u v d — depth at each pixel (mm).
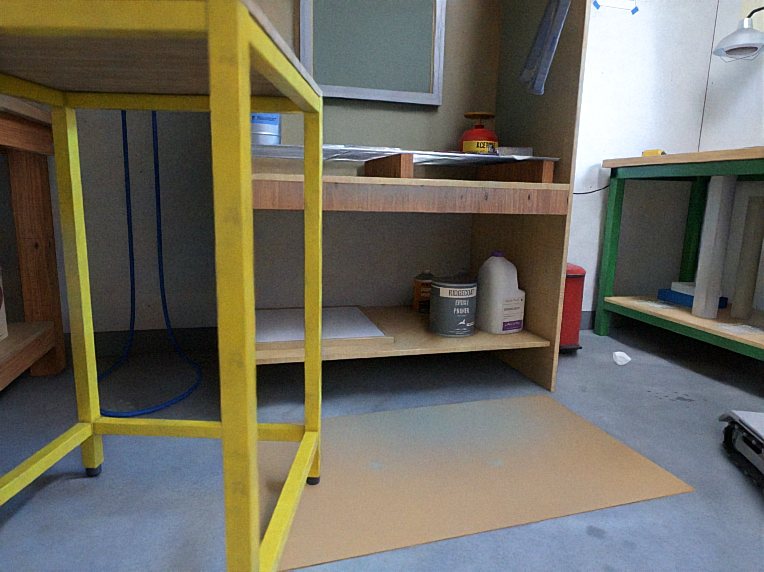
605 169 2503
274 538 789
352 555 951
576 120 1615
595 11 2336
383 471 1241
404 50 1956
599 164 2488
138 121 1921
